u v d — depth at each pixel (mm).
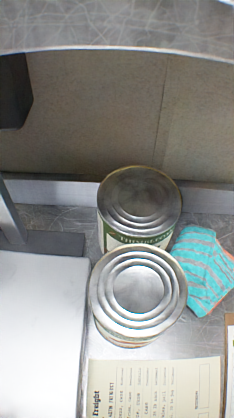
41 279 533
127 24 109
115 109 507
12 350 454
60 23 109
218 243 649
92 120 533
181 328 561
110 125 541
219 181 658
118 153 606
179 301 423
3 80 253
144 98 481
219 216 711
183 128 533
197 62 405
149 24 108
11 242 614
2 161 642
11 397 404
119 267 454
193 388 485
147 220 501
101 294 430
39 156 625
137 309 417
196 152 585
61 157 625
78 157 623
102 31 113
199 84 442
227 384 481
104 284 439
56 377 432
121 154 608
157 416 455
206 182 643
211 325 561
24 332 475
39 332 476
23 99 300
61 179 644
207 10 97
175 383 494
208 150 576
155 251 470
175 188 540
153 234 481
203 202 675
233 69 404
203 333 552
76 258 558
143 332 398
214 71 415
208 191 638
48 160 635
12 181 649
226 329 551
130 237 489
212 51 116
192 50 117
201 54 119
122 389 490
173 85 449
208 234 619
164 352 533
